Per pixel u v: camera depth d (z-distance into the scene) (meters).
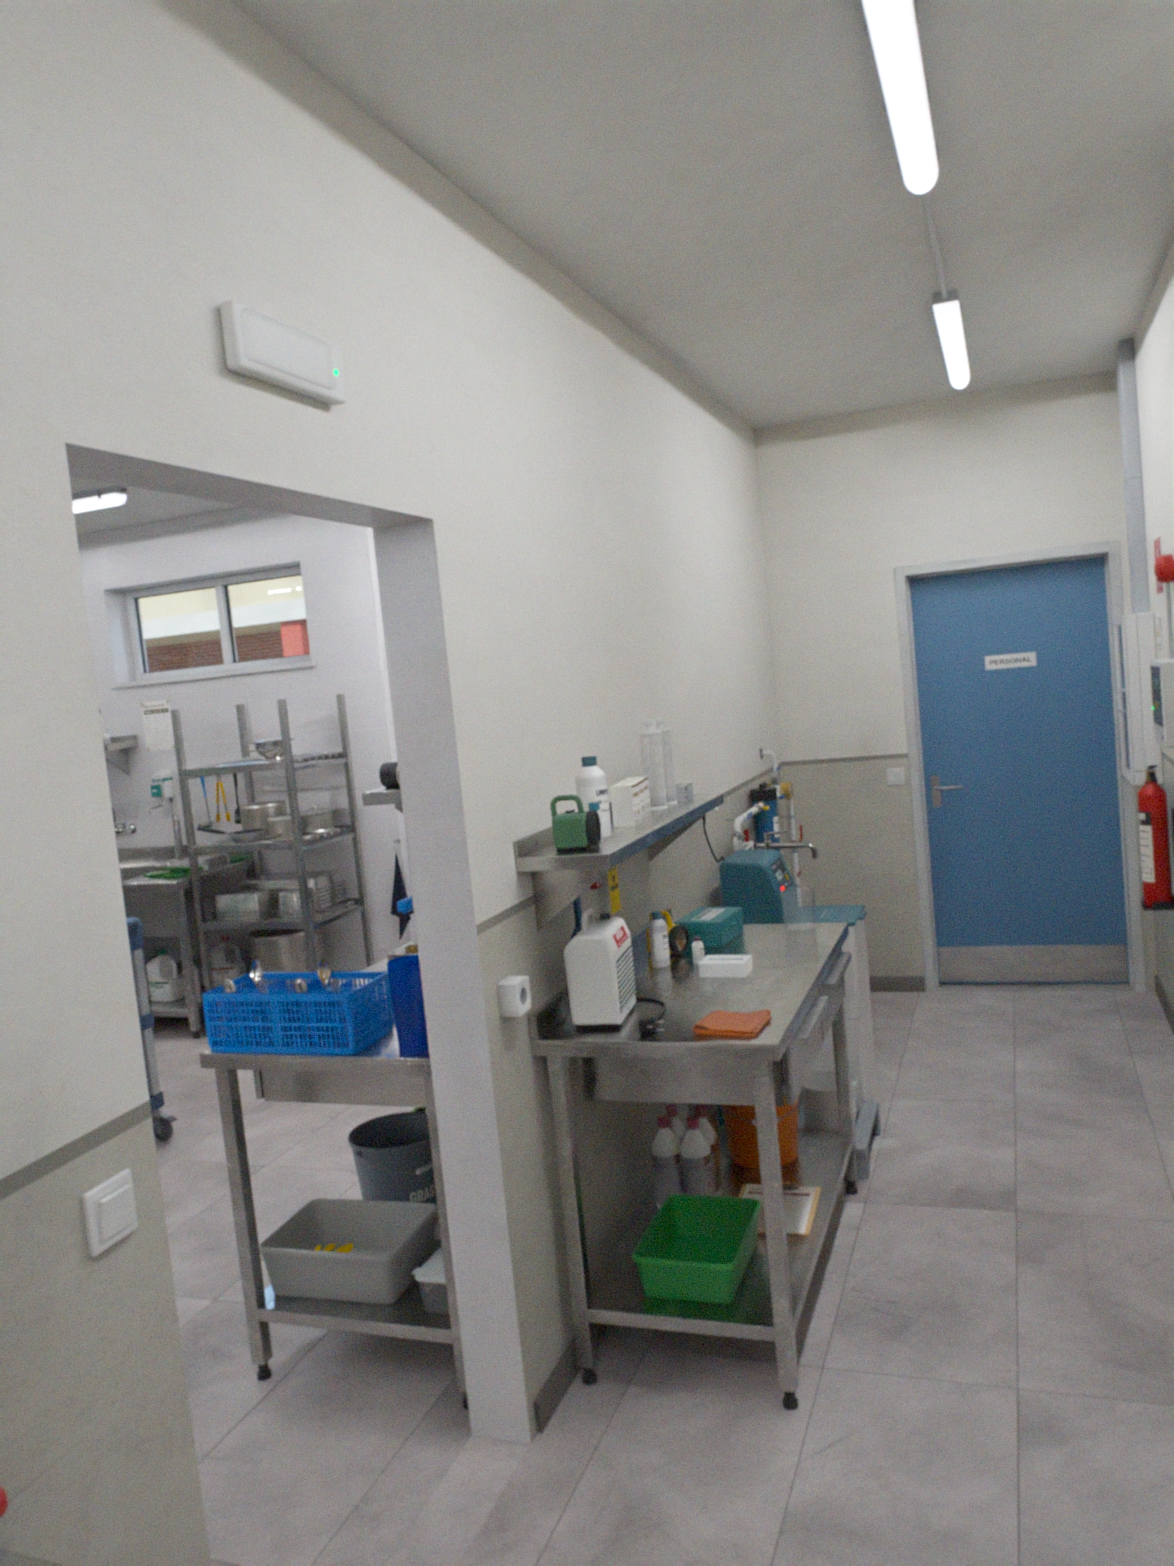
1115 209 3.293
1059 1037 5.050
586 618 3.388
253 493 2.022
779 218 3.126
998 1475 2.430
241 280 1.920
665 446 4.315
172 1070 5.811
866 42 2.263
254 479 1.920
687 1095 2.848
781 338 4.293
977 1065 4.812
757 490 5.901
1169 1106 4.212
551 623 3.127
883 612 5.796
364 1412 2.859
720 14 2.118
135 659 7.288
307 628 6.647
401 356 2.426
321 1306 2.993
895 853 5.901
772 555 5.950
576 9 2.058
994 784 5.811
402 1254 3.005
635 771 3.730
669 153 2.669
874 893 5.958
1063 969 5.792
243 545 6.731
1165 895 4.559
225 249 1.884
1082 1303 3.026
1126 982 5.701
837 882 6.016
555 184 2.777
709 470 4.948
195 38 1.844
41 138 1.526
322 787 6.726
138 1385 1.548
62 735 1.498
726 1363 2.918
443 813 2.582
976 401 5.549
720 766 4.797
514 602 2.901
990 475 5.563
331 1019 2.942
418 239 2.533
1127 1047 4.848
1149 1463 2.421
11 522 1.442
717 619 4.912
